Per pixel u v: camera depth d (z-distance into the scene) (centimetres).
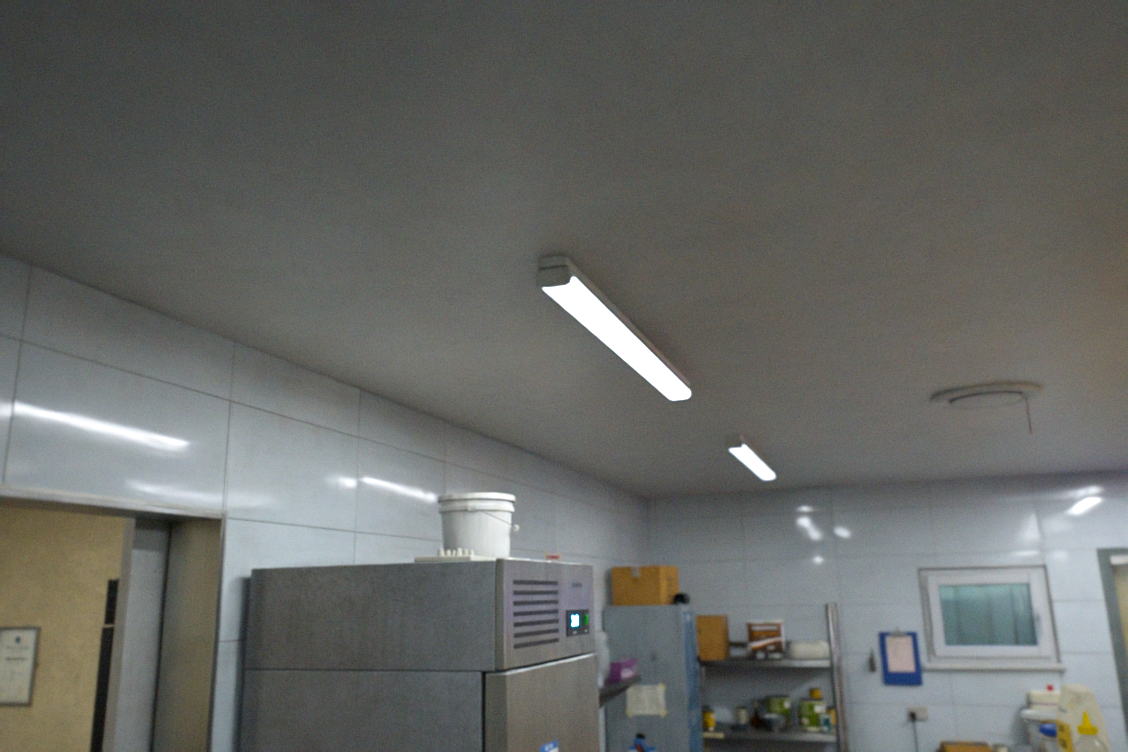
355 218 159.4
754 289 201.3
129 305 200.1
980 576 546.4
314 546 256.0
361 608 211.8
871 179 148.6
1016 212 163.0
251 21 104.8
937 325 231.9
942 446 430.1
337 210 156.0
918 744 537.5
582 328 227.9
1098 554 526.6
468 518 248.2
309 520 254.9
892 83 120.5
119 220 158.1
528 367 265.4
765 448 424.6
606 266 185.3
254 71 114.7
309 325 220.5
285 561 243.0
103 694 283.0
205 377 220.7
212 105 122.3
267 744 212.3
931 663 545.5
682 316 219.8
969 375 287.4
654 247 175.7
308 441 258.2
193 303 202.5
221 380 226.0
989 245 178.4
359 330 225.5
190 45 109.0
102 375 191.1
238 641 222.6
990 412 349.0
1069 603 527.2
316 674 212.0
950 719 534.7
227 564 221.6
